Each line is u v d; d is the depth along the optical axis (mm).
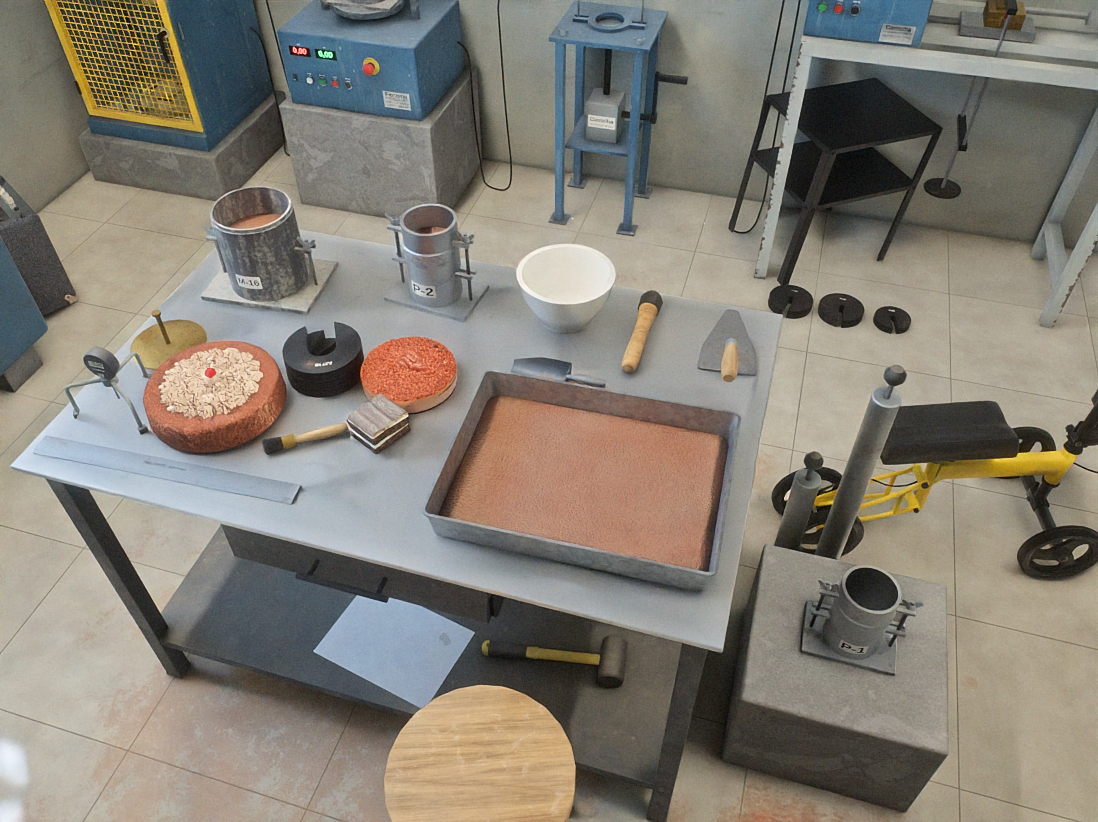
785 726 1821
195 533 2470
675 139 3501
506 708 1474
